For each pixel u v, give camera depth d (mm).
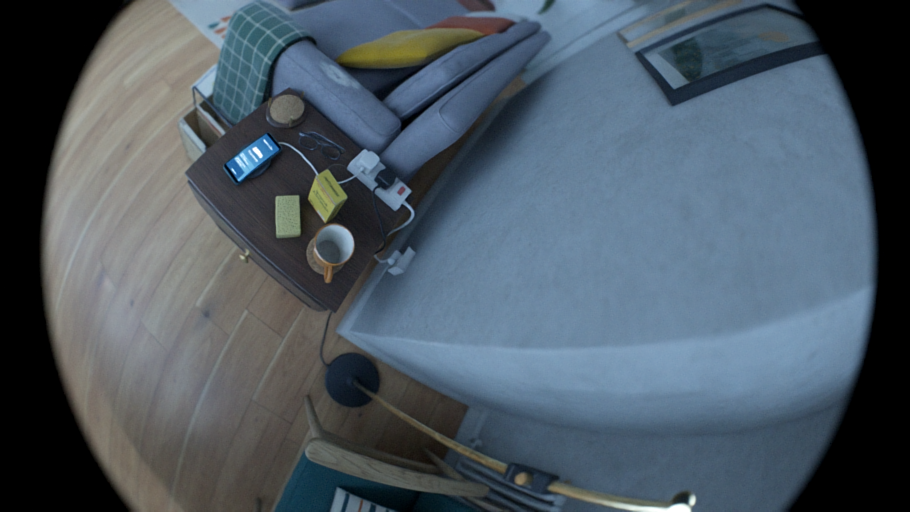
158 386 461
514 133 1063
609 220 347
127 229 474
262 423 733
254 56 495
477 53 721
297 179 564
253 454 651
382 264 1143
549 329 311
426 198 1391
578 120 659
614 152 435
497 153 1035
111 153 361
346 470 458
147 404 384
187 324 640
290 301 953
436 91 666
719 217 199
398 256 926
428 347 521
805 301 74
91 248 288
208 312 716
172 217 654
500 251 524
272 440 731
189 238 705
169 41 493
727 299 154
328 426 903
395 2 1071
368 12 922
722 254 178
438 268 698
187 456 429
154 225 586
